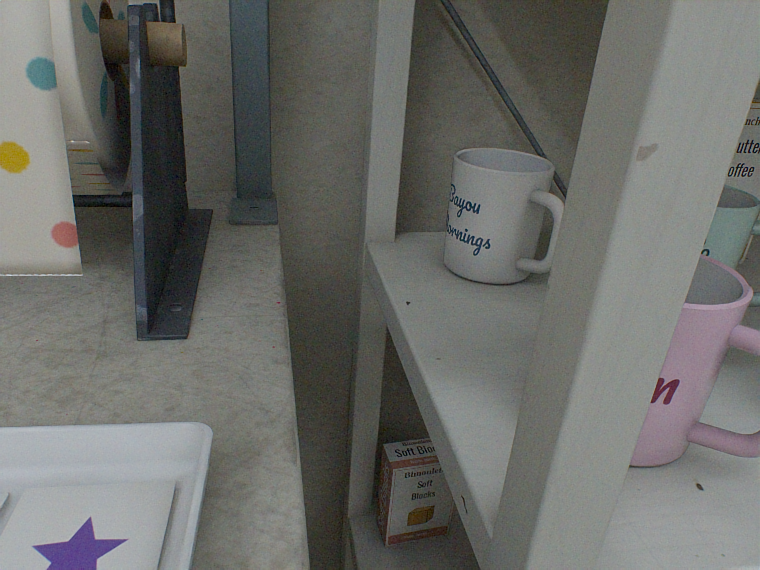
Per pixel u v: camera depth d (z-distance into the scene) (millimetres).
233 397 265
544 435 200
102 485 205
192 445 216
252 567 188
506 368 374
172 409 254
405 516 659
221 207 491
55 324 310
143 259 297
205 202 500
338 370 683
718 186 157
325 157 568
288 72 527
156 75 339
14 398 254
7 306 323
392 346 681
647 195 154
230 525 202
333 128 557
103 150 309
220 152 548
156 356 290
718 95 145
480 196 452
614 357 177
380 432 736
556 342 190
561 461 194
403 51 480
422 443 659
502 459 298
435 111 567
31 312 319
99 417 247
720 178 156
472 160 506
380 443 744
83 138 293
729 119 148
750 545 259
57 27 259
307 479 749
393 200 537
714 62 141
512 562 228
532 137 546
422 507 660
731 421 340
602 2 550
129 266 378
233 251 411
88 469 212
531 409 209
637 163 149
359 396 630
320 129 555
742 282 282
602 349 175
